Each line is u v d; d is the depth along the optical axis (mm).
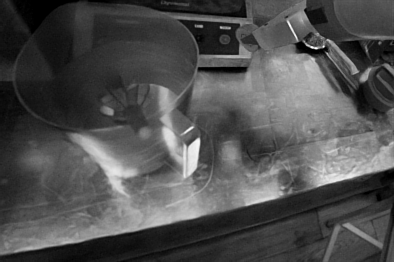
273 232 1090
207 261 942
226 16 593
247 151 524
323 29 343
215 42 573
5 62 391
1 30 347
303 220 1165
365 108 717
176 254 918
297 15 373
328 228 1184
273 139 561
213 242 987
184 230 852
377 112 725
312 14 336
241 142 530
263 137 555
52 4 429
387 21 278
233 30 593
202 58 562
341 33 335
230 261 970
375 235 1244
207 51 565
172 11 539
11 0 323
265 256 1024
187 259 922
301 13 377
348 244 1173
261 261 1009
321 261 993
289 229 1120
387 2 264
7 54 381
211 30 570
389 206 823
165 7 536
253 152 528
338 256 1126
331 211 1237
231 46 589
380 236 1250
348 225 1109
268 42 396
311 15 338
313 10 331
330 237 1059
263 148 541
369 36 317
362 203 1321
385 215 1326
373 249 1200
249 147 531
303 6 377
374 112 721
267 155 535
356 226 1238
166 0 548
